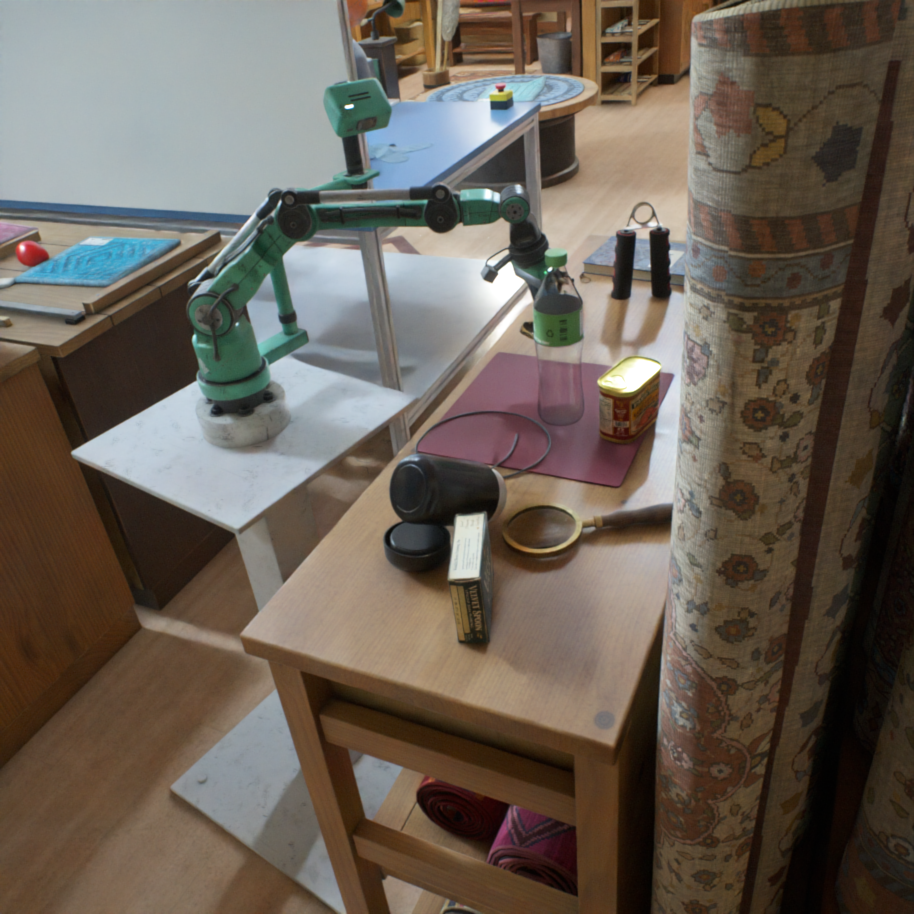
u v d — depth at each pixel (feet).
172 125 7.601
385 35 27.697
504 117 9.996
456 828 4.155
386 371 8.271
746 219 1.602
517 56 21.923
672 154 17.749
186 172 7.823
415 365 9.414
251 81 7.046
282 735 6.357
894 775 2.691
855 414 2.125
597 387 4.303
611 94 22.694
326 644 3.022
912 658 2.481
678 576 2.202
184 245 7.372
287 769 6.107
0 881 5.644
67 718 6.738
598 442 3.898
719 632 2.181
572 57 21.390
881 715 3.582
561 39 21.679
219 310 4.124
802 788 3.017
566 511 3.457
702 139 1.600
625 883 3.252
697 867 2.777
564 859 3.587
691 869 2.791
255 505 3.993
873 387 2.090
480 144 9.108
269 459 4.307
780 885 3.371
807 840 4.355
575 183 16.732
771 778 2.921
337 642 3.026
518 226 3.909
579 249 5.870
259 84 7.031
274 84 6.977
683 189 15.870
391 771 6.018
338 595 3.225
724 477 1.932
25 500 6.193
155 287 6.899
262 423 4.397
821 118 1.477
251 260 4.033
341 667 2.938
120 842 5.802
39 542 6.366
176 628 7.465
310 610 3.172
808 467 1.950
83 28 7.419
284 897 5.385
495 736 3.156
